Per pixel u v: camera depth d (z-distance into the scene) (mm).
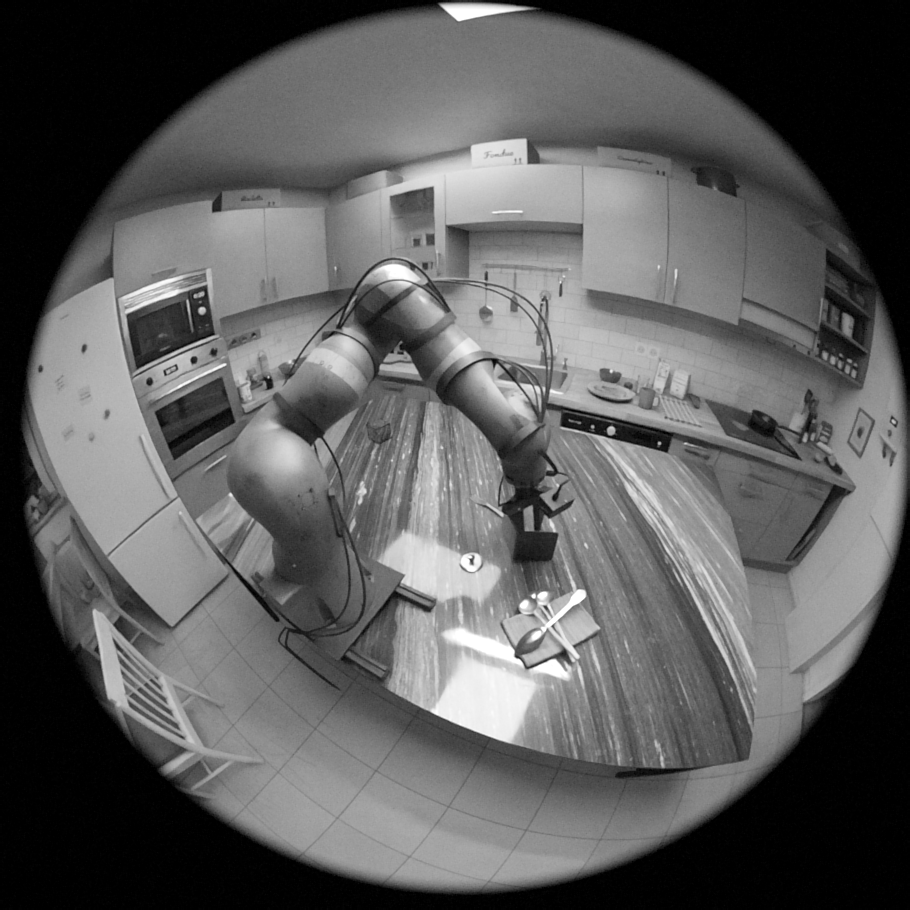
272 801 421
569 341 1865
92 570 570
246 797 378
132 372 799
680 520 889
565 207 1185
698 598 620
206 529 835
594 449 1295
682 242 1002
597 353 1816
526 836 425
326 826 394
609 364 1813
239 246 1267
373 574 725
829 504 923
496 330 2054
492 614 668
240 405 1458
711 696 372
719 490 1004
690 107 386
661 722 365
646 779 547
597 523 916
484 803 592
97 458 633
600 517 938
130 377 802
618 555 797
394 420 1541
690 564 726
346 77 464
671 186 860
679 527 862
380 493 1058
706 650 482
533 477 647
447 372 573
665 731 343
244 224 1219
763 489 1126
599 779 618
